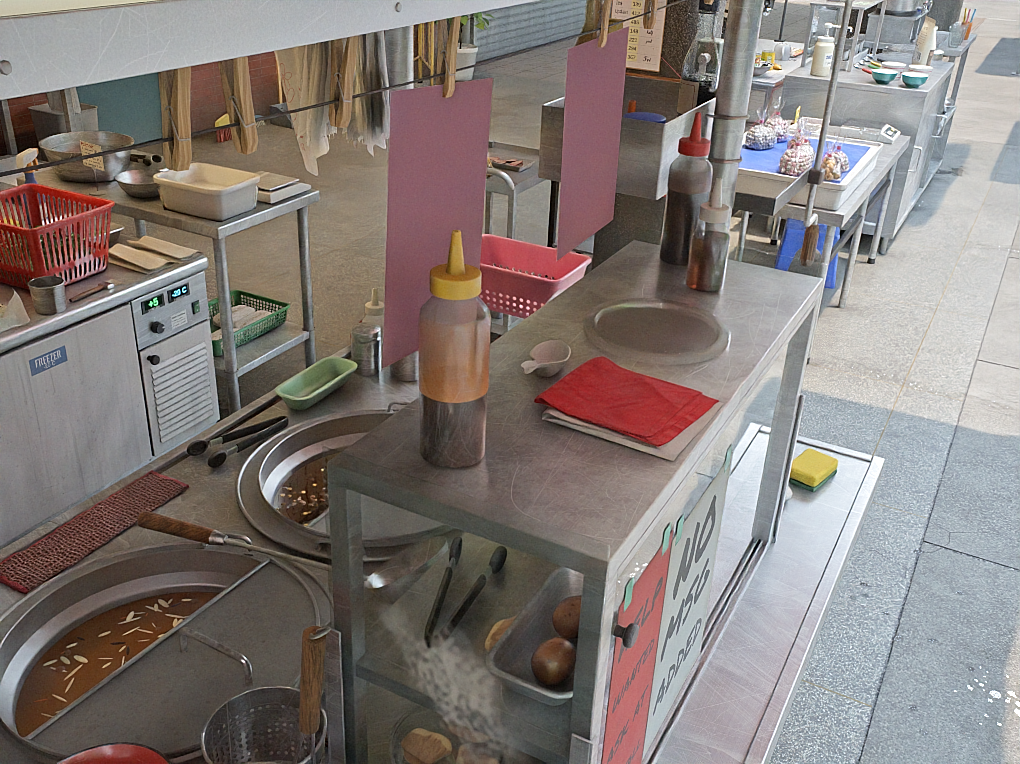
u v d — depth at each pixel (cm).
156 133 679.8
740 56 157.1
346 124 74.0
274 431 181.2
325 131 192.9
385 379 202.8
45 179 344.9
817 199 383.5
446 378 86.5
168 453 173.9
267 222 542.5
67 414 273.3
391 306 86.6
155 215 320.0
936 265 525.3
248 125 64.6
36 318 259.5
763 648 137.1
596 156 118.6
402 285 87.4
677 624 111.3
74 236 274.0
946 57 1134.4
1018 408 385.9
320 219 550.9
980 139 783.7
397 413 99.7
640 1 375.3
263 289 459.3
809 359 412.2
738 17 154.8
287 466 176.9
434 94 84.3
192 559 148.1
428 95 83.5
